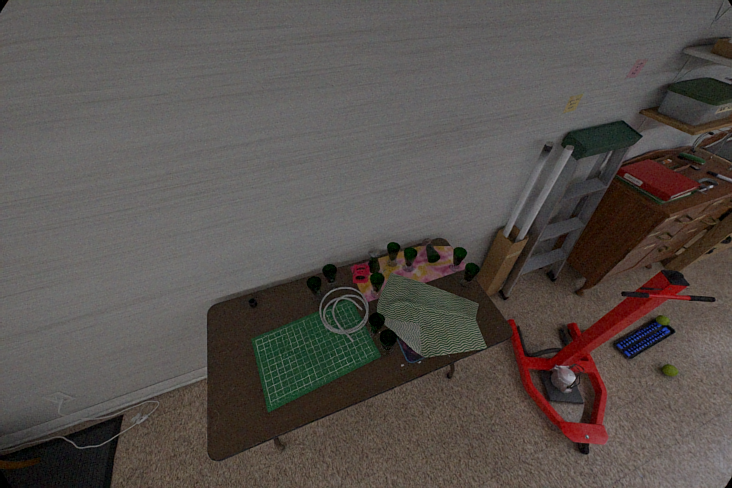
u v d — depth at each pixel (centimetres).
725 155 194.1
